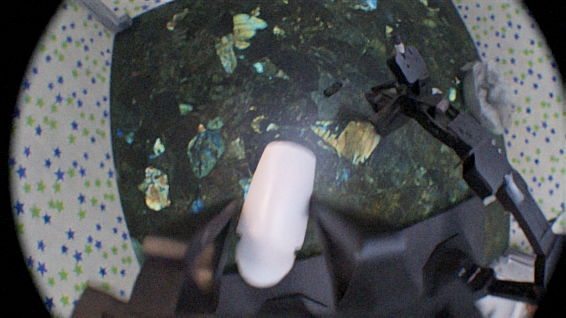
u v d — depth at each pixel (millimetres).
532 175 417
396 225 502
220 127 481
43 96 215
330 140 495
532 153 408
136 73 469
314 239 490
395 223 502
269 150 146
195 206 475
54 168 251
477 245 492
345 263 102
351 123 498
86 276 267
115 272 361
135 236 463
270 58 490
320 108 495
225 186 480
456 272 400
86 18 309
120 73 465
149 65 471
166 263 63
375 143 501
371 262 69
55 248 211
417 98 271
